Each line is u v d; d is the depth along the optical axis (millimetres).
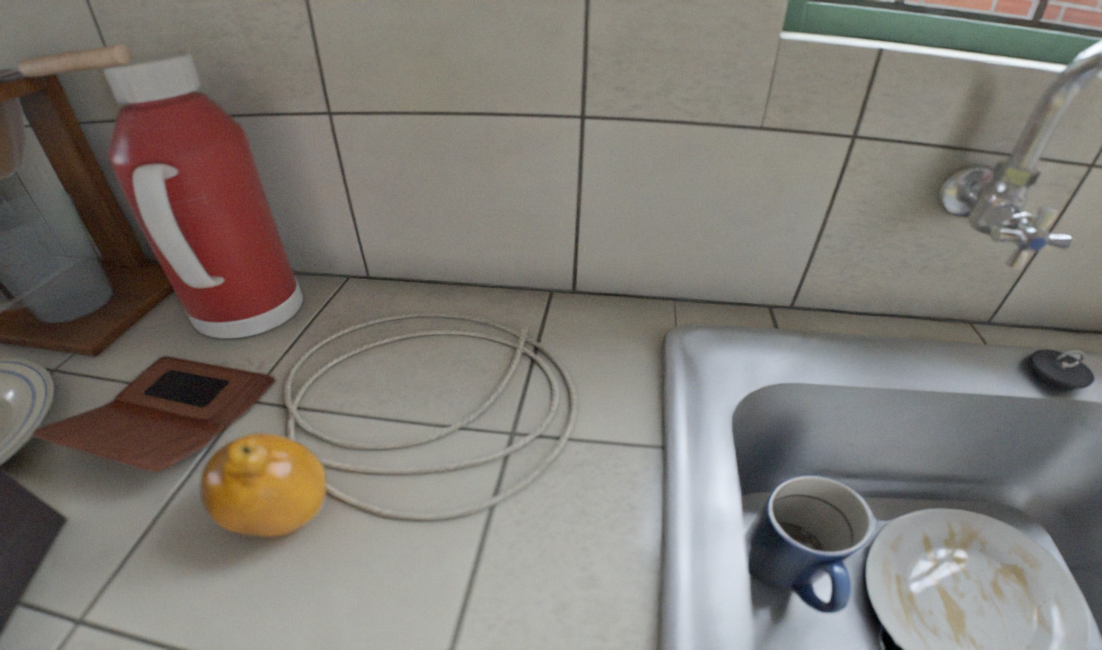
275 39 395
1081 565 390
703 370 430
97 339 449
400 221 505
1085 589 375
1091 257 416
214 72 420
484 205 480
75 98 450
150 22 392
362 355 454
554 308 512
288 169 480
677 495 321
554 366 442
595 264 508
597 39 368
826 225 444
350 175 477
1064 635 341
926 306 484
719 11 341
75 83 439
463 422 386
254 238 430
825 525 430
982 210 362
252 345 464
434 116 427
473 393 416
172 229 355
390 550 302
